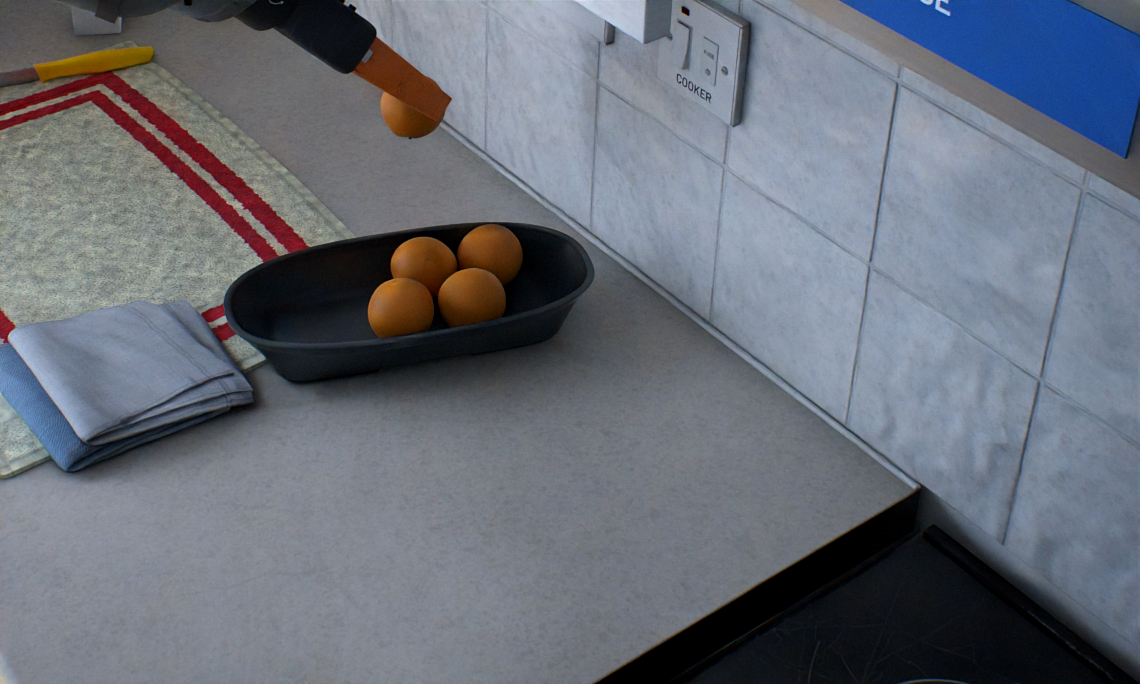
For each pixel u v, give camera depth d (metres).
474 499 1.328
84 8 1.227
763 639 1.244
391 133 1.721
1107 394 1.166
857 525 1.311
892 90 1.235
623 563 1.278
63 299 1.503
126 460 1.355
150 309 1.470
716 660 1.232
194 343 1.437
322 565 1.273
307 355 1.395
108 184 1.639
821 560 1.300
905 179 1.253
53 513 1.310
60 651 1.207
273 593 1.251
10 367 1.408
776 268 1.398
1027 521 1.263
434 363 1.451
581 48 1.513
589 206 1.579
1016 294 1.203
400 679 1.192
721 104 1.373
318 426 1.389
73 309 1.493
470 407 1.409
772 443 1.381
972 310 1.241
